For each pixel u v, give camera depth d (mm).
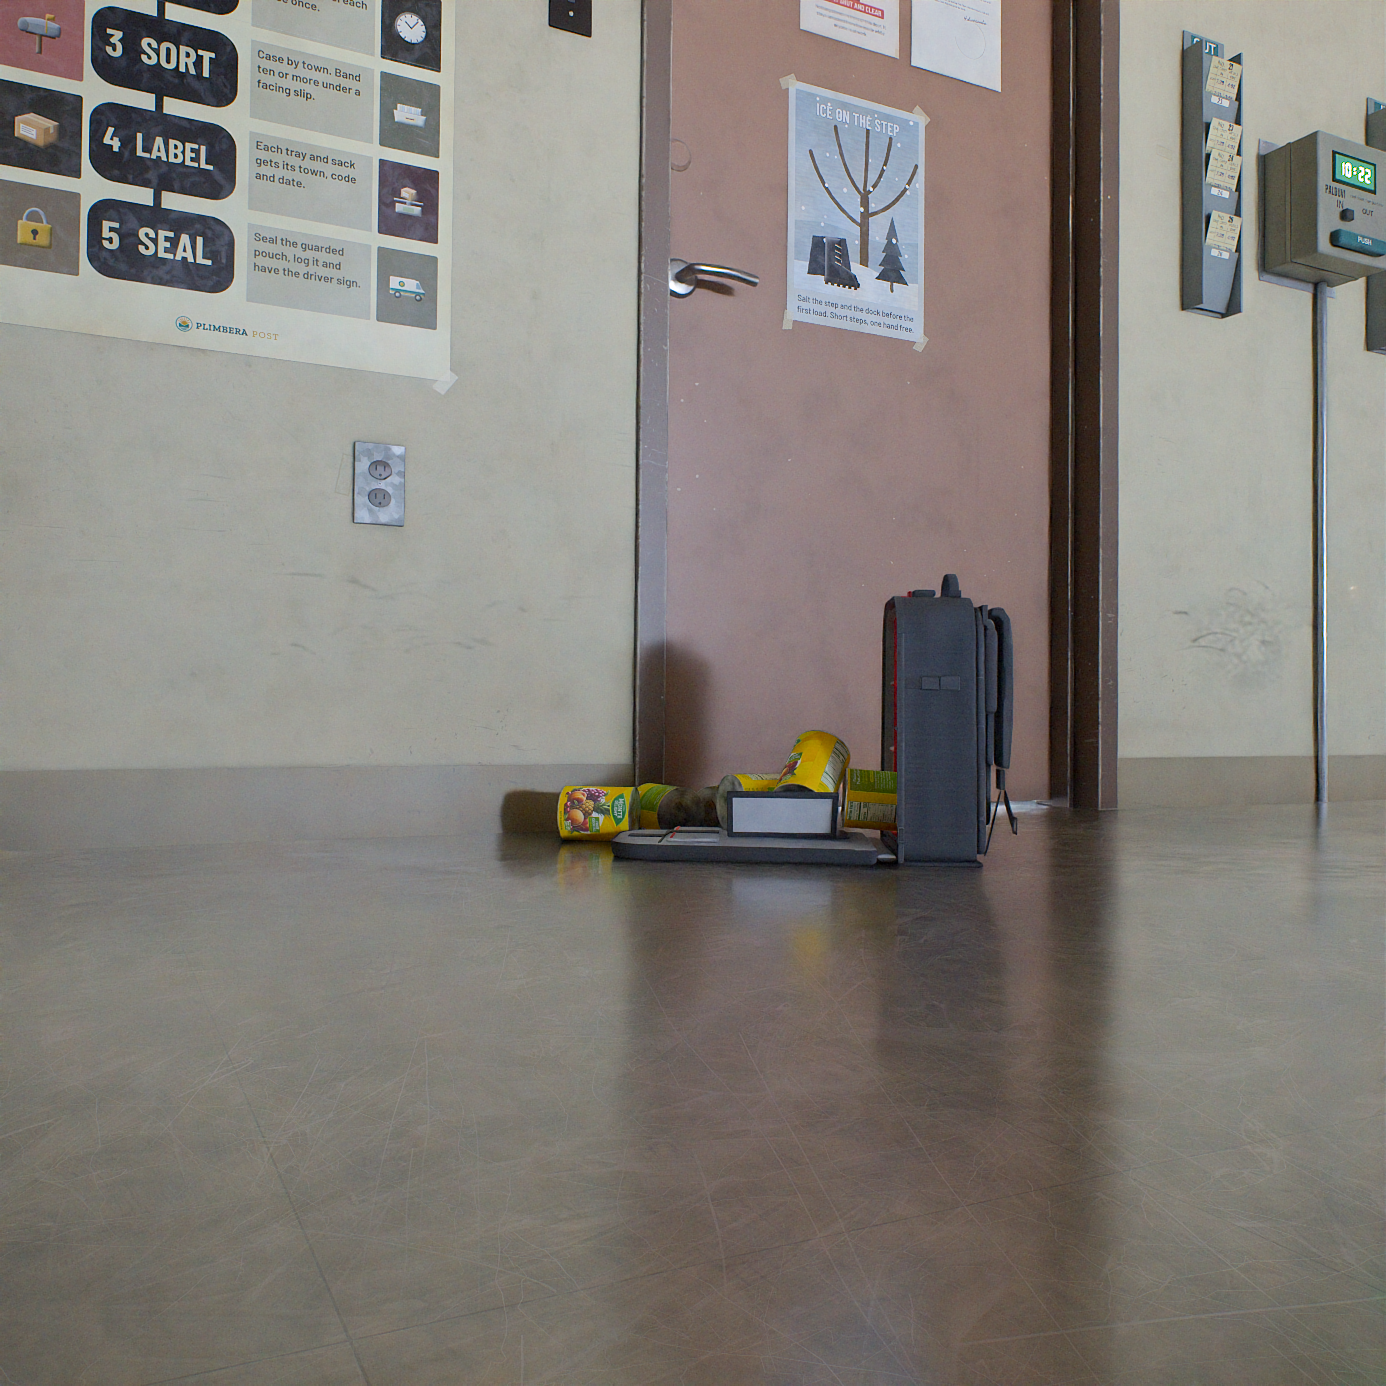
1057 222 2425
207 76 1629
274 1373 336
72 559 1549
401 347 1741
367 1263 403
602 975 841
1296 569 2594
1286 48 2604
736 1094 584
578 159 1869
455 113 1783
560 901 1162
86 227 1561
